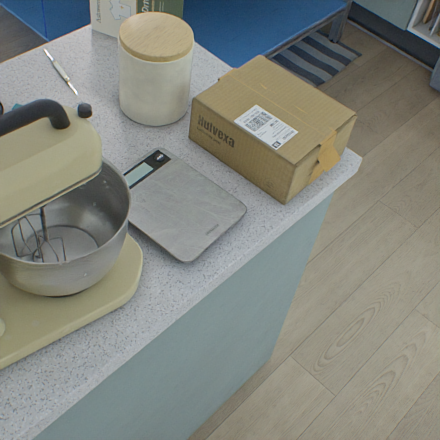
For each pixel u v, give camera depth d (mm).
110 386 1039
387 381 1927
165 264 1008
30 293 912
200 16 2630
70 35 1353
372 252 2240
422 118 2747
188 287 985
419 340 2033
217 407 1787
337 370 1930
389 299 2120
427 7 2874
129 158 1145
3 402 839
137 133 1189
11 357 853
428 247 2285
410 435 1828
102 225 967
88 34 1363
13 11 2496
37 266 788
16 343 861
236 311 1328
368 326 2043
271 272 1346
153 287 978
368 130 2655
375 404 1875
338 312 2063
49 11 2525
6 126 688
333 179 1173
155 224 1027
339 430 1811
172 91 1150
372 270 2189
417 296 2142
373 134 2643
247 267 1198
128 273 953
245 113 1102
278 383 1880
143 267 999
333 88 2807
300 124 1101
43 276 807
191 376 1377
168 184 1086
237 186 1133
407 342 2023
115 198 933
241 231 1069
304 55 2926
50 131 749
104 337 914
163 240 1009
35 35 2791
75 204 978
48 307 901
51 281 818
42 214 800
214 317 1237
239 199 1114
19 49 2717
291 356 1941
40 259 937
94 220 973
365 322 2051
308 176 1124
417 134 2675
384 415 1856
